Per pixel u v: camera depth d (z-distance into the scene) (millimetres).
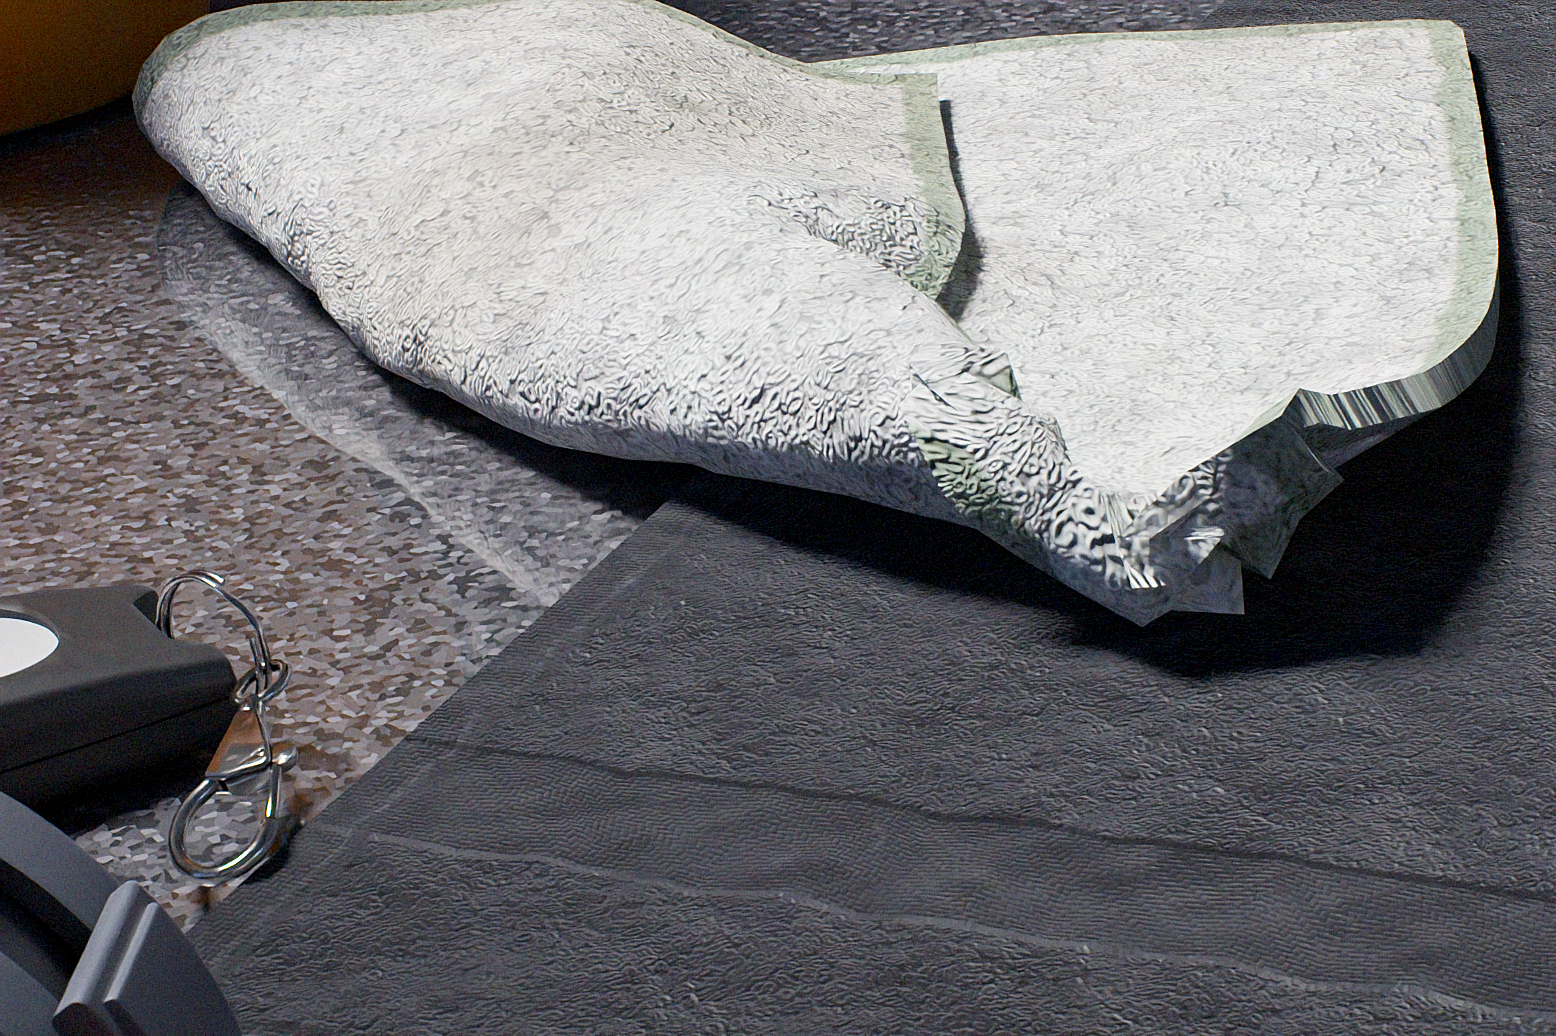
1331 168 493
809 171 485
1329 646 387
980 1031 328
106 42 585
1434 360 418
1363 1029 323
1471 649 384
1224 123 508
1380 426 394
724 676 392
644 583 414
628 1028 334
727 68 523
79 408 485
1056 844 356
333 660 413
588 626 406
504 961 346
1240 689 380
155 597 411
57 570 441
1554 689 375
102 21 583
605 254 449
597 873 358
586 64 503
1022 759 371
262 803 385
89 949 264
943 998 333
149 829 383
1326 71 531
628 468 453
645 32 522
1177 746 371
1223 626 393
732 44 537
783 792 369
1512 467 421
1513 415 433
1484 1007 325
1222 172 493
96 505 457
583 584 415
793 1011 334
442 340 459
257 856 362
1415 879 345
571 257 453
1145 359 446
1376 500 417
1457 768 362
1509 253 477
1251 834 354
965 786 367
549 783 375
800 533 422
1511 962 331
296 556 438
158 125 546
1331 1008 327
